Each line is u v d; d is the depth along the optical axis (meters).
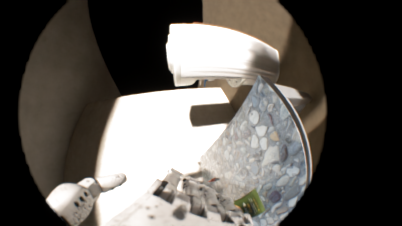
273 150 0.096
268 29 0.278
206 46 0.382
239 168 0.202
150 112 1.411
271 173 0.084
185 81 0.523
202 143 1.051
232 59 0.402
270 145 0.107
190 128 1.192
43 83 0.413
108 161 0.950
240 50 0.374
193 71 0.460
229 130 0.277
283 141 0.075
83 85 1.584
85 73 1.594
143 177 0.846
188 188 0.058
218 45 0.375
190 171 0.865
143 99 1.611
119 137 1.172
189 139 1.100
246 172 0.166
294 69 0.210
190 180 0.074
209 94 1.568
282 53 0.275
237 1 0.346
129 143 1.112
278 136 0.089
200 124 1.216
